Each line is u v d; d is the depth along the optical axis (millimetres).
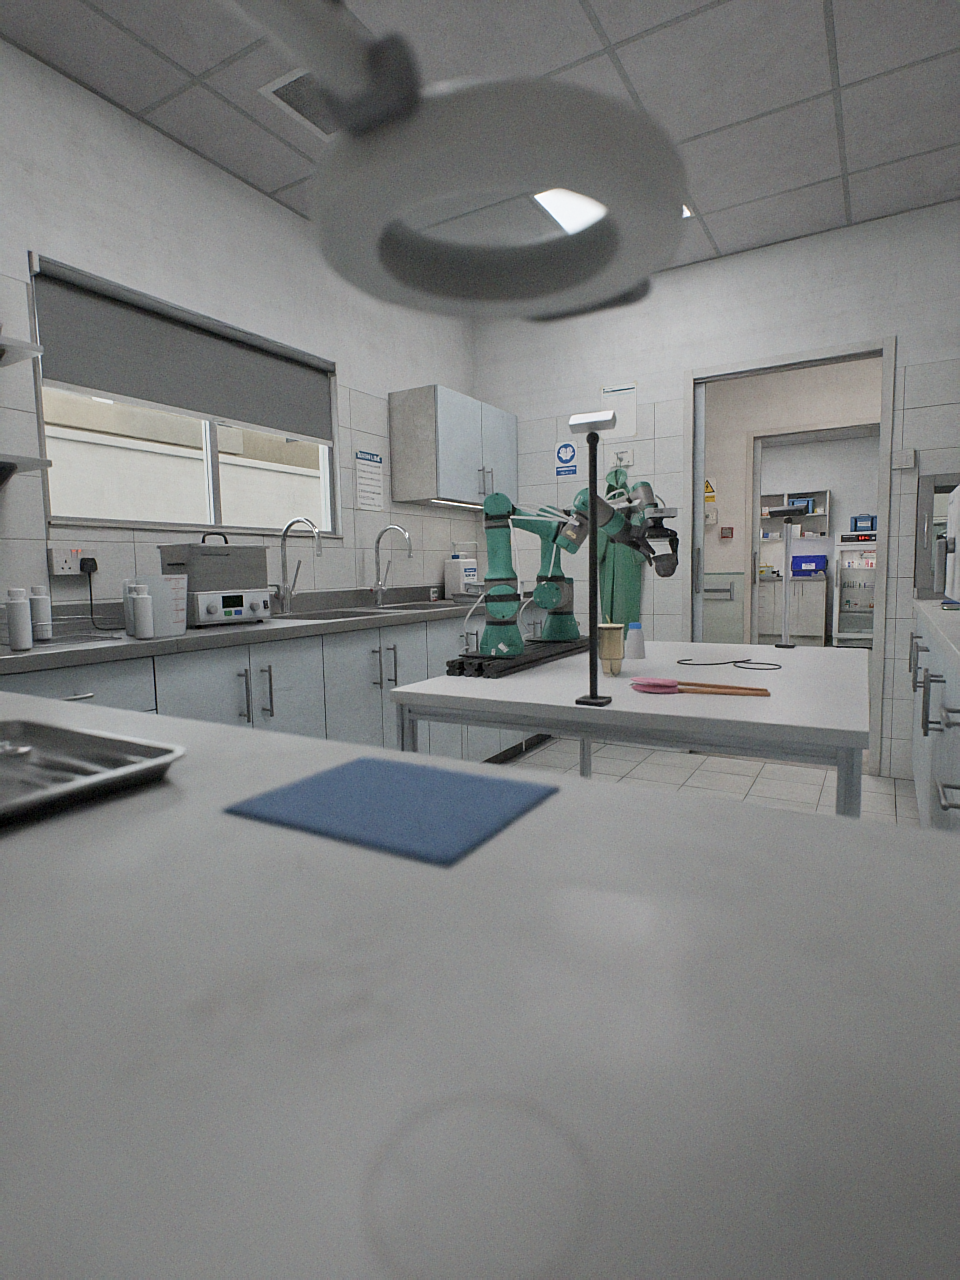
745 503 5494
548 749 4059
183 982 292
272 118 2425
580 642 2263
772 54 2168
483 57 2157
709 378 3696
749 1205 185
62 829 472
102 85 2246
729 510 5562
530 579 4326
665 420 3807
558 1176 195
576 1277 167
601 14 1998
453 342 4198
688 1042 249
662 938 319
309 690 2395
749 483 5456
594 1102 222
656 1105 220
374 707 2706
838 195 3006
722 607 5658
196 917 347
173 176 2540
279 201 2962
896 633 3331
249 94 2302
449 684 1683
